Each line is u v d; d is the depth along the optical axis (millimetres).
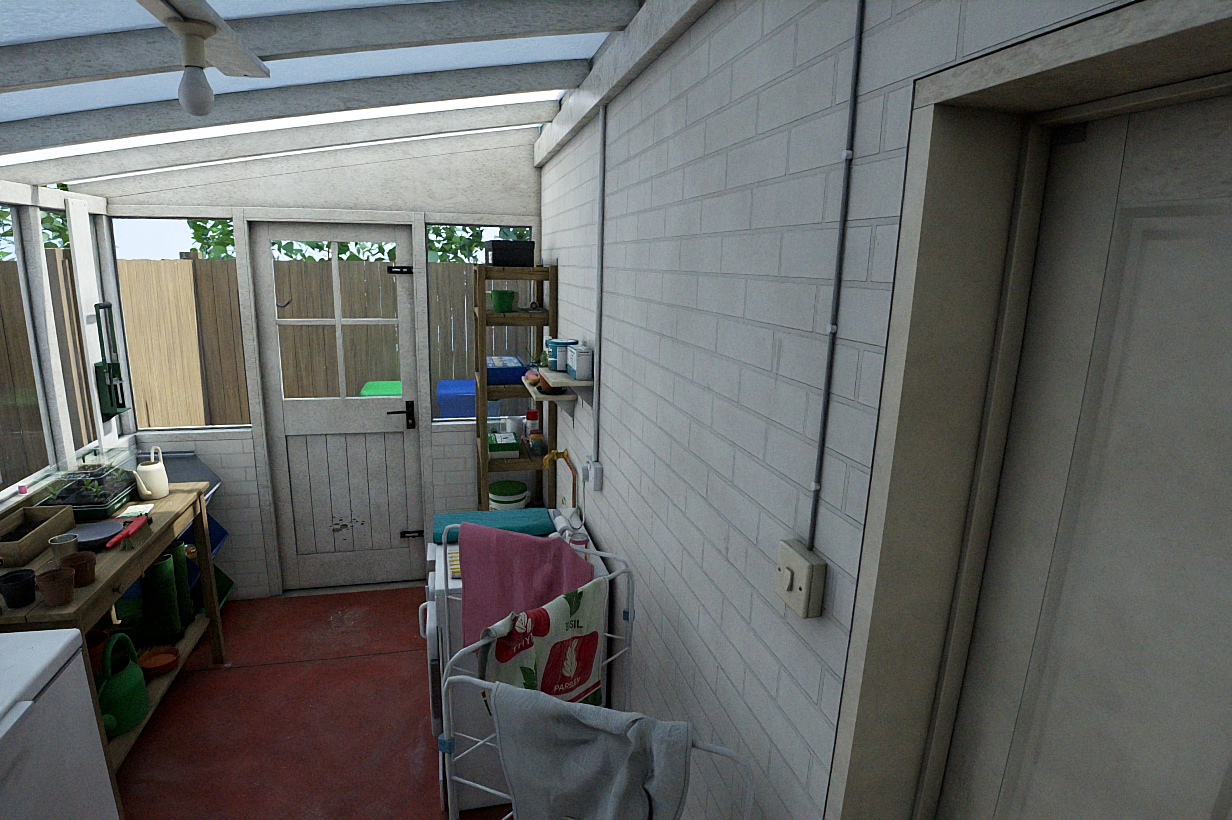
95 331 2766
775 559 1034
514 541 1766
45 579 1746
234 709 2590
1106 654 658
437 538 2228
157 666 2389
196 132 2347
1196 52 464
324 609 3382
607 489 2138
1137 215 618
